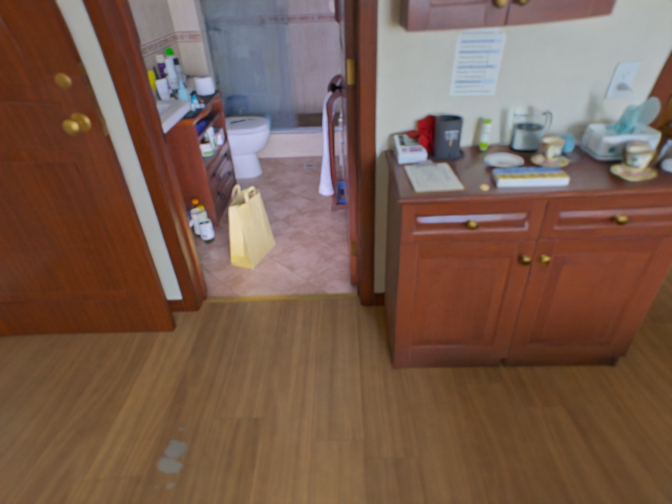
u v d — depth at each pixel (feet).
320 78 14.983
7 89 4.717
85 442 5.174
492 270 4.841
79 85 4.618
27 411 5.603
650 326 6.392
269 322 6.743
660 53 4.946
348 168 6.209
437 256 4.733
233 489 4.613
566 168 4.710
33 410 5.606
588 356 5.594
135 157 5.603
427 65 4.967
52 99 4.746
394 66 4.972
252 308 7.043
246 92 15.258
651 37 4.858
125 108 5.211
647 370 5.739
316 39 14.311
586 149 5.030
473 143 5.478
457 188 4.388
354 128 5.887
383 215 6.063
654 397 5.409
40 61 4.545
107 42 4.821
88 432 5.280
